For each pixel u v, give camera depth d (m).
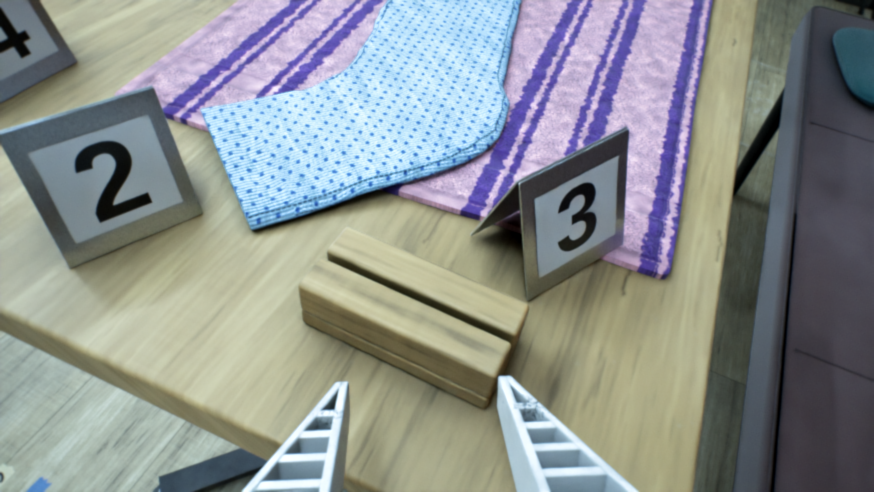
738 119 0.410
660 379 0.269
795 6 2.256
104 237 0.284
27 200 0.306
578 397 0.259
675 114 0.400
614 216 0.298
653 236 0.323
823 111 0.945
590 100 0.402
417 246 0.308
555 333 0.280
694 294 0.304
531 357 0.271
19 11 0.354
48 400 1.002
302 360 0.259
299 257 0.297
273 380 0.252
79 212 0.273
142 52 0.400
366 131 0.347
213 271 0.287
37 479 0.919
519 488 0.171
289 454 0.161
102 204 0.278
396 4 0.448
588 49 0.446
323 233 0.309
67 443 0.959
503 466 0.237
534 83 0.410
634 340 0.282
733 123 0.407
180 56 0.394
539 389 0.260
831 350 0.639
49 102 0.358
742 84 0.441
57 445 0.955
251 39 0.415
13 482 0.913
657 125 0.390
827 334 0.653
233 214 0.312
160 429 0.987
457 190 0.333
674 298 0.301
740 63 0.460
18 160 0.252
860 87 0.954
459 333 0.242
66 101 0.360
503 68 0.407
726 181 0.365
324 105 0.359
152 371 0.250
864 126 0.927
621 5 0.498
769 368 0.641
